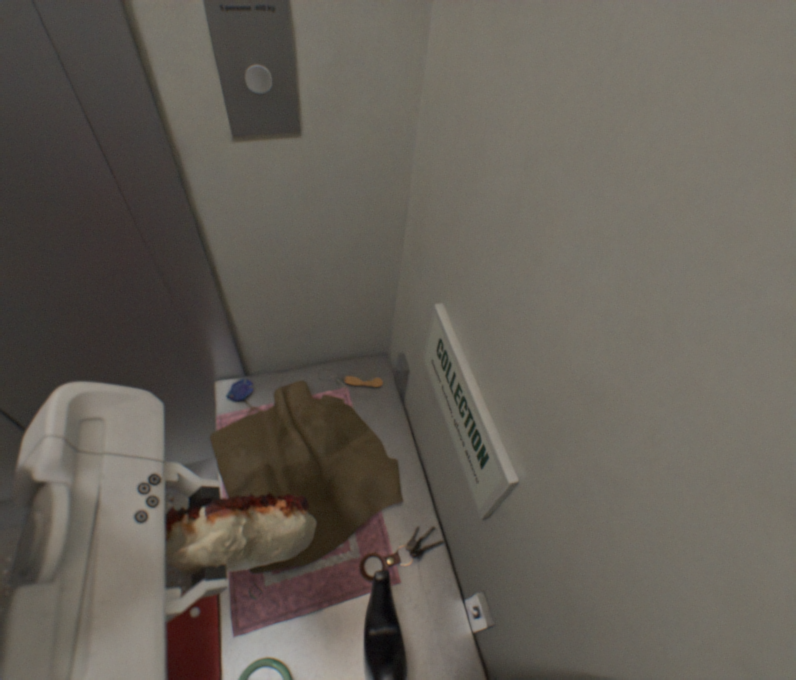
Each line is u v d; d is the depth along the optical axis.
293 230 0.639
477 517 0.570
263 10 0.426
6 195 0.574
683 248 0.219
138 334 0.824
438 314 0.557
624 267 0.258
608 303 0.276
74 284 0.705
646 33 0.220
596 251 0.279
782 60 0.166
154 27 0.419
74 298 0.726
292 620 0.620
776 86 0.169
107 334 0.805
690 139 0.206
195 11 0.417
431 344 0.603
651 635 0.284
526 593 0.460
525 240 0.358
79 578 0.235
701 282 0.212
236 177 0.555
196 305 0.688
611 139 0.253
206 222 0.593
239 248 0.640
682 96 0.207
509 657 0.536
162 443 0.311
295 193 0.593
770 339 0.185
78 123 0.531
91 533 0.250
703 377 0.219
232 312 0.736
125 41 0.412
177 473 0.314
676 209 0.219
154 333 0.832
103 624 0.229
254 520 0.328
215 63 0.454
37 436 0.261
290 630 0.612
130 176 0.509
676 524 0.250
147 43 0.427
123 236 0.661
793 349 0.177
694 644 0.251
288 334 0.816
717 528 0.224
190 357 0.911
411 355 0.771
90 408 0.286
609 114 0.252
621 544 0.299
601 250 0.275
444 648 0.612
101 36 0.405
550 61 0.294
